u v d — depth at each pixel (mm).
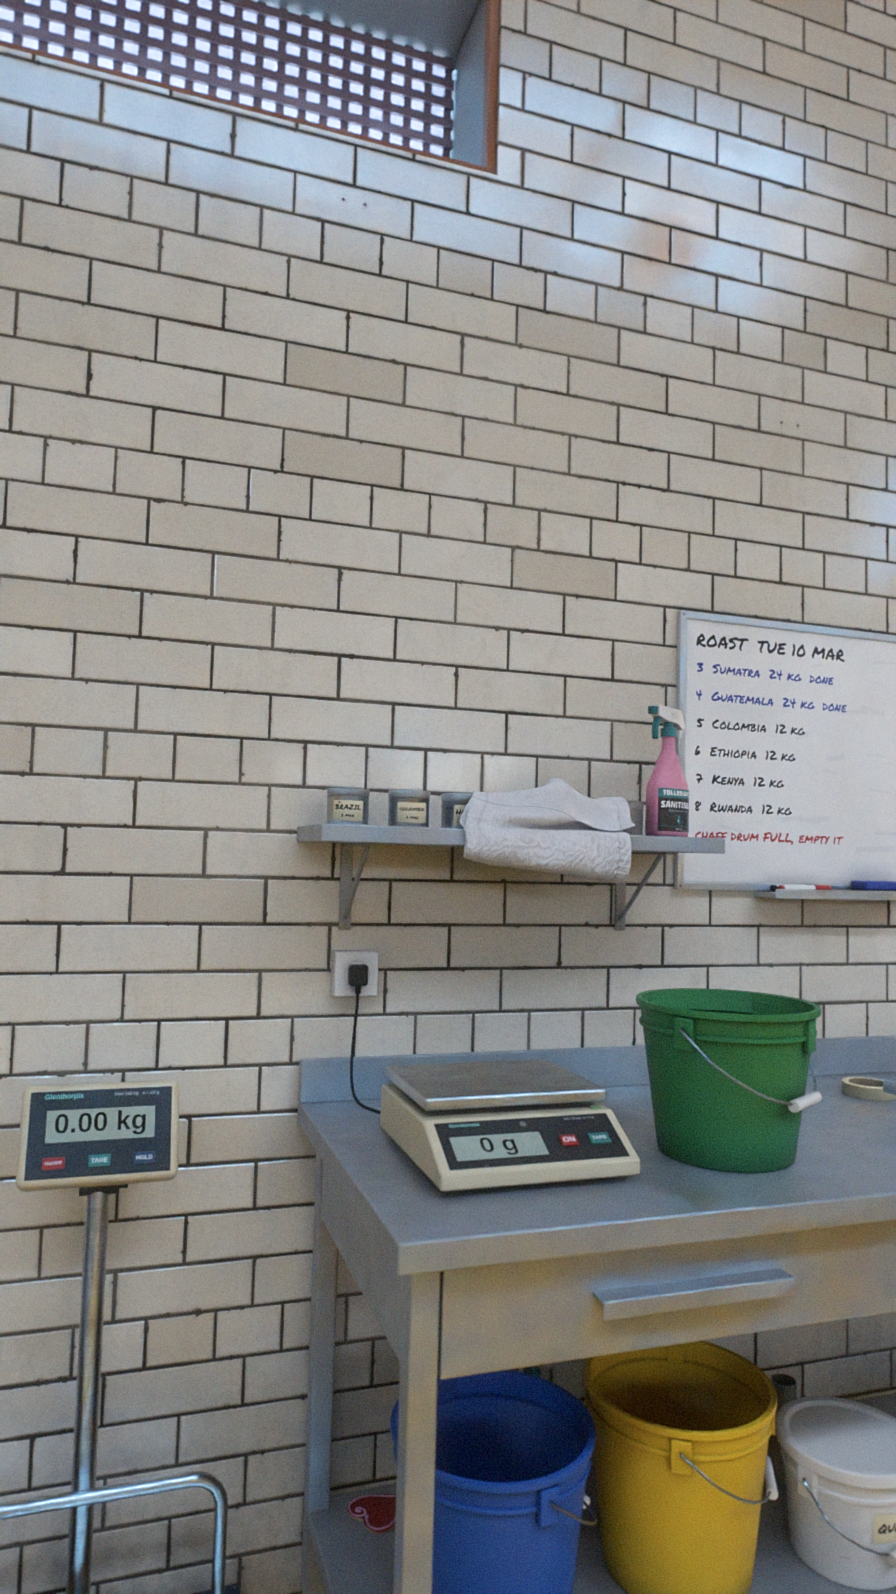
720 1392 1765
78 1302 1729
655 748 2154
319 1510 1752
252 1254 1826
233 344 1908
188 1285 1788
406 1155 1544
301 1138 1866
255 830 1870
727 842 2184
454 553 2030
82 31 2134
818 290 2364
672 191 2247
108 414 1826
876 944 2313
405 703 1979
